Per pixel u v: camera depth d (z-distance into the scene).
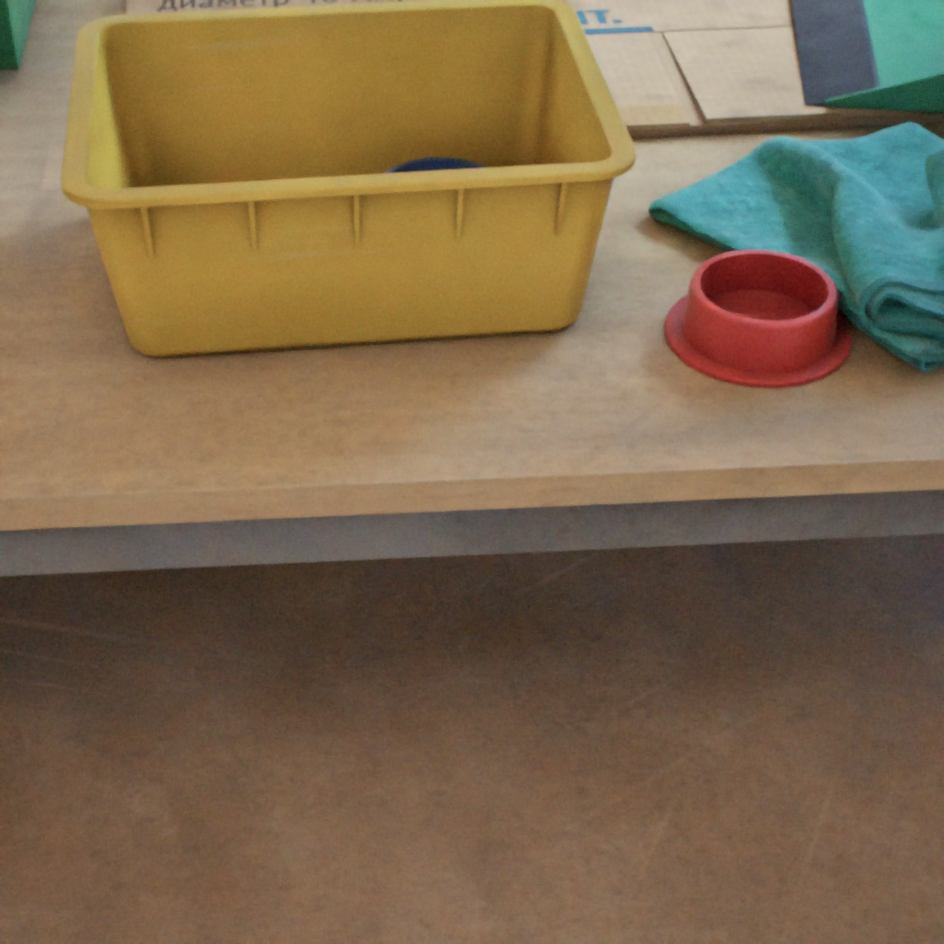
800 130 1.025
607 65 1.074
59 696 0.971
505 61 0.936
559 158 0.897
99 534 0.783
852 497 0.803
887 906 0.860
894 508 0.810
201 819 0.902
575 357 0.836
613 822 0.902
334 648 1.003
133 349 0.839
